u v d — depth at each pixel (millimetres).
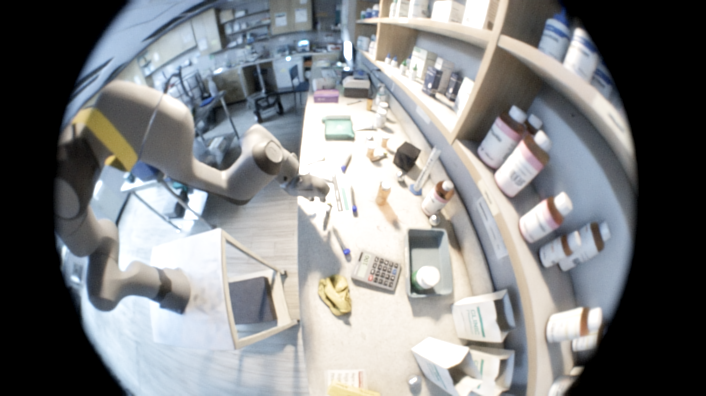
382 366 333
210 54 2265
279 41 2566
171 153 159
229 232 1474
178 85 1570
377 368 330
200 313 355
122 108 64
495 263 383
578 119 94
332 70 1629
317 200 647
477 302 322
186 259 451
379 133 909
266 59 2447
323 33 2586
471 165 275
